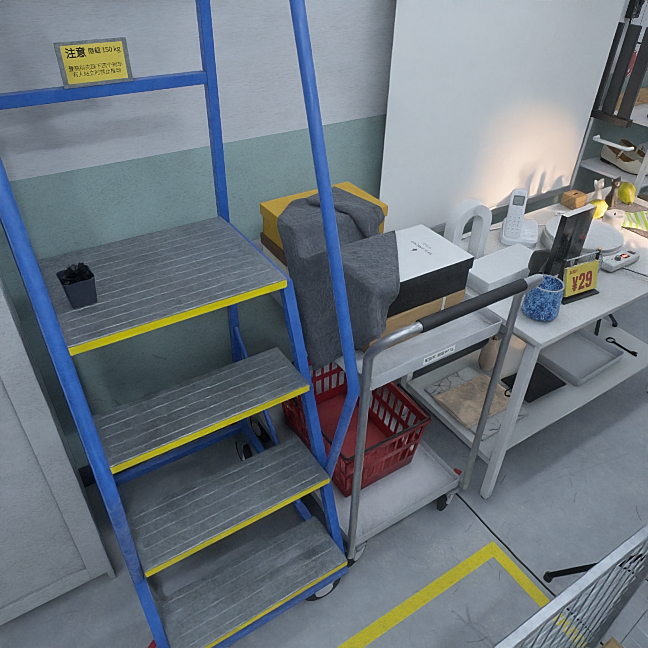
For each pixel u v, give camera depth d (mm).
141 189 1506
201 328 1872
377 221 1528
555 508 1934
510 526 1873
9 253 1407
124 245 1328
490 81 1883
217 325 1903
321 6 1513
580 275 1610
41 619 1597
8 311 1065
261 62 1504
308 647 1553
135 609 1626
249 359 1374
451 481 1820
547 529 1867
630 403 2357
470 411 1994
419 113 1787
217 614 1347
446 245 1384
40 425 1239
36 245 1433
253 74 1509
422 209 2032
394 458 1884
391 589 1691
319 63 1598
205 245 1340
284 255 1515
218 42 1415
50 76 1255
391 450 1911
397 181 1891
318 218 1476
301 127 1677
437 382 2128
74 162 1378
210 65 1253
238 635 1410
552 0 1843
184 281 1211
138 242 1341
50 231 1433
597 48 2093
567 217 1600
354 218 1494
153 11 1299
